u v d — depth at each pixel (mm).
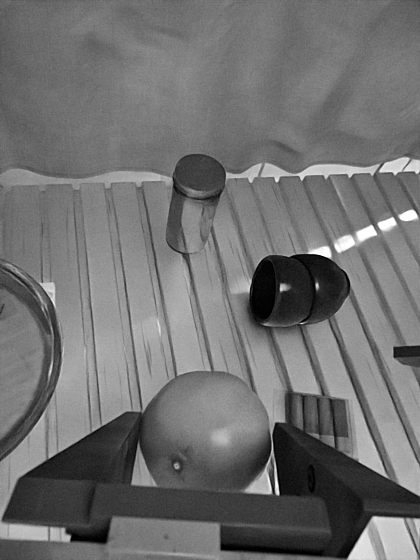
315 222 560
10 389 388
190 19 384
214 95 466
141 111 470
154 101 461
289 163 586
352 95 521
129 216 512
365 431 429
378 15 422
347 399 442
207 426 172
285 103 514
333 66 463
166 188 546
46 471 104
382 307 510
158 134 499
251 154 561
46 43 379
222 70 444
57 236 481
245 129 516
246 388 192
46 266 473
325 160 613
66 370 408
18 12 354
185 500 93
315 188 592
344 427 411
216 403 177
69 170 514
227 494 95
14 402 383
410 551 381
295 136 549
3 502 357
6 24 364
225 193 559
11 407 381
